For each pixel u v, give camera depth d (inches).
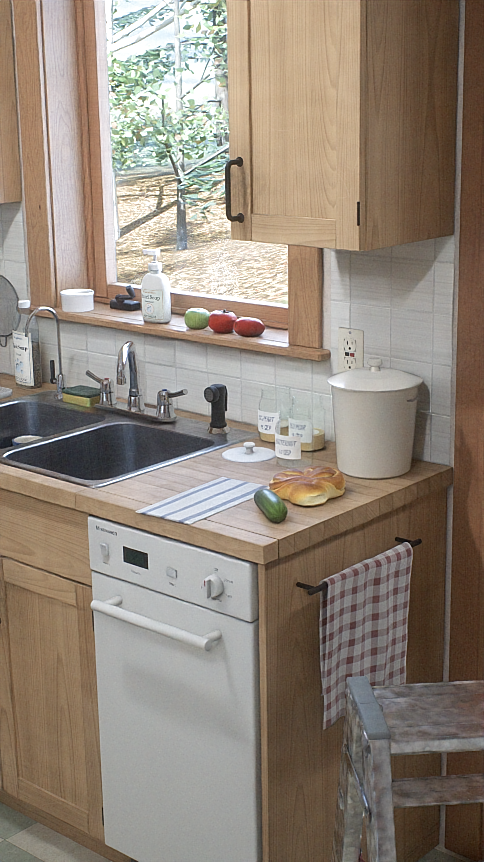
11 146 139.89
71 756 117.07
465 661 115.57
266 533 97.48
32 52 135.75
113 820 113.66
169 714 105.91
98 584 108.40
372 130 97.55
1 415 136.12
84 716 114.17
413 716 82.93
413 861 119.21
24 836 124.83
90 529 107.43
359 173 97.39
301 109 99.94
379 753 79.36
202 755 104.31
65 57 137.63
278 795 102.07
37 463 121.82
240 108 103.45
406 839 117.66
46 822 126.09
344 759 89.58
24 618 117.42
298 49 98.98
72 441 124.72
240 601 97.78
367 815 80.50
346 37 95.64
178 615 102.76
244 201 105.13
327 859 108.64
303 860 106.05
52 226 140.27
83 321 137.47
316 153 99.87
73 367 142.40
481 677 114.79
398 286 112.60
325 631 101.02
